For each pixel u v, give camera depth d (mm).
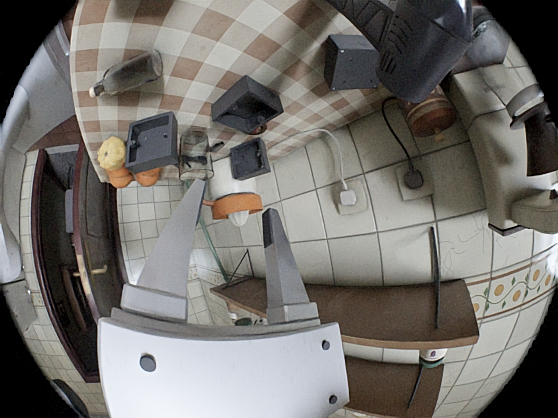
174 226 80
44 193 589
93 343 829
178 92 192
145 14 55
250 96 248
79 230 353
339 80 197
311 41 153
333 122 388
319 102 299
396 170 329
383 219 369
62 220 1009
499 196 112
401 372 261
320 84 245
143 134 238
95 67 73
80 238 351
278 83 232
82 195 403
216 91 219
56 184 855
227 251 921
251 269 759
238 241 825
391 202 352
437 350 142
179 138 312
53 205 790
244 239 786
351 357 421
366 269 404
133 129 215
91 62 63
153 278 59
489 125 104
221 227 943
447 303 187
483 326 137
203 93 214
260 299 494
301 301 103
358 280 420
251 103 267
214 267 1092
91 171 537
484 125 112
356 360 398
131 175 348
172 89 182
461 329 112
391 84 78
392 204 351
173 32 96
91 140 181
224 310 1091
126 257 994
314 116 351
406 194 318
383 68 74
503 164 97
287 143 472
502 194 105
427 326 168
